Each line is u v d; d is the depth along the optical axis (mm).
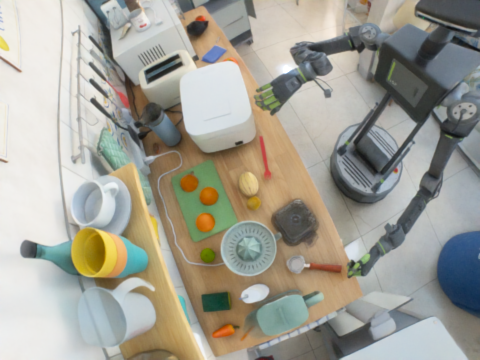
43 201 479
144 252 514
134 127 1199
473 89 1426
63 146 620
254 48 2379
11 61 493
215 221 1084
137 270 479
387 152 1614
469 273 1213
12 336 296
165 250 1033
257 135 1164
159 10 1196
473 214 1562
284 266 990
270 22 2462
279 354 1601
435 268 1520
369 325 916
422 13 579
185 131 1240
